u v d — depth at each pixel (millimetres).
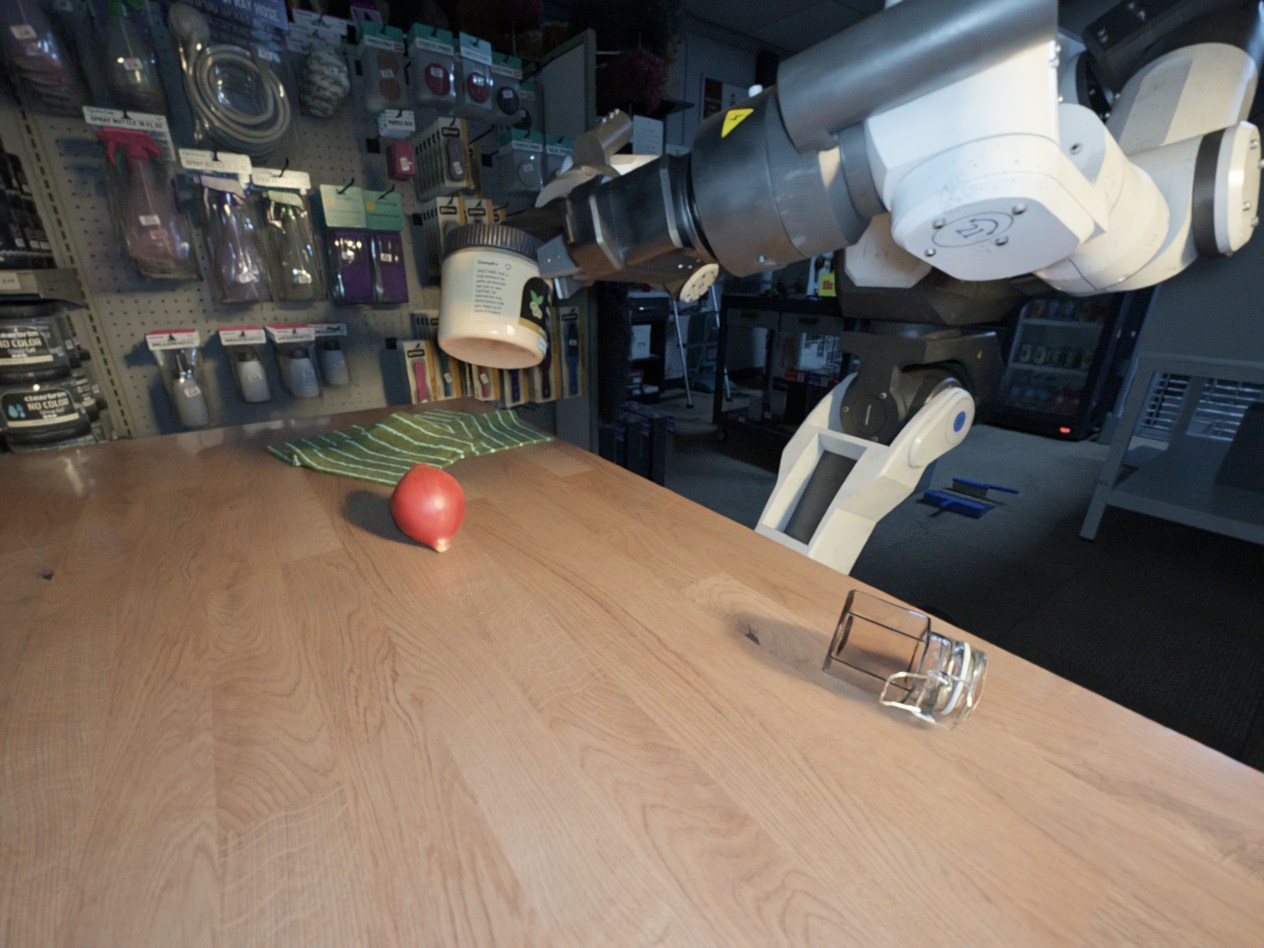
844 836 272
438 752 316
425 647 402
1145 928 235
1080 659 1528
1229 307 1750
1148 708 1358
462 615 440
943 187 227
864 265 708
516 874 253
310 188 1452
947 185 226
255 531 574
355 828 272
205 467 752
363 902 241
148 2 1187
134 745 318
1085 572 1975
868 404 773
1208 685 1437
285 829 271
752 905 242
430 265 1562
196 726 331
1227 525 1867
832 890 248
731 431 3644
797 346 4488
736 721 340
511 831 272
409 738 325
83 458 780
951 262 280
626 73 1469
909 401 744
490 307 400
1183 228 349
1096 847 268
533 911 238
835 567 758
